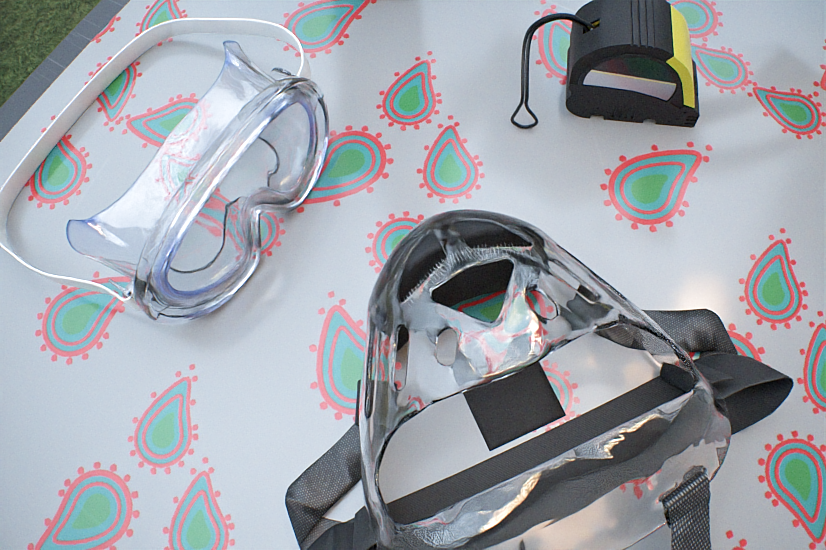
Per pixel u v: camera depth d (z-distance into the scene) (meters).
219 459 0.400
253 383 0.417
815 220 0.432
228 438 0.405
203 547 0.382
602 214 0.444
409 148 0.471
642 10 0.404
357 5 0.523
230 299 0.438
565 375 0.406
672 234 0.435
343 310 0.431
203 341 0.429
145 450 0.405
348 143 0.476
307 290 0.437
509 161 0.462
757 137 0.458
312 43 0.512
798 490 0.371
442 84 0.490
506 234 0.358
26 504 0.396
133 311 0.440
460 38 0.504
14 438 0.412
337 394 0.411
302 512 0.376
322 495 0.381
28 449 0.409
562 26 0.503
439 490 0.385
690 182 0.448
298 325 0.429
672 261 0.428
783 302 0.413
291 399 0.412
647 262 0.429
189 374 0.421
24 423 0.415
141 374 0.423
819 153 0.450
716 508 0.371
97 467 0.402
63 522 0.391
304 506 0.377
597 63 0.414
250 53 0.513
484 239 0.356
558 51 0.494
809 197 0.439
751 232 0.432
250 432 0.405
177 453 0.403
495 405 0.401
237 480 0.395
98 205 0.472
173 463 0.401
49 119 0.505
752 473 0.377
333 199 0.460
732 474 0.377
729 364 0.381
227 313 0.435
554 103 0.478
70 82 0.517
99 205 0.472
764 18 0.496
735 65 0.481
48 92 0.515
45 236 0.466
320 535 0.376
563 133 0.468
